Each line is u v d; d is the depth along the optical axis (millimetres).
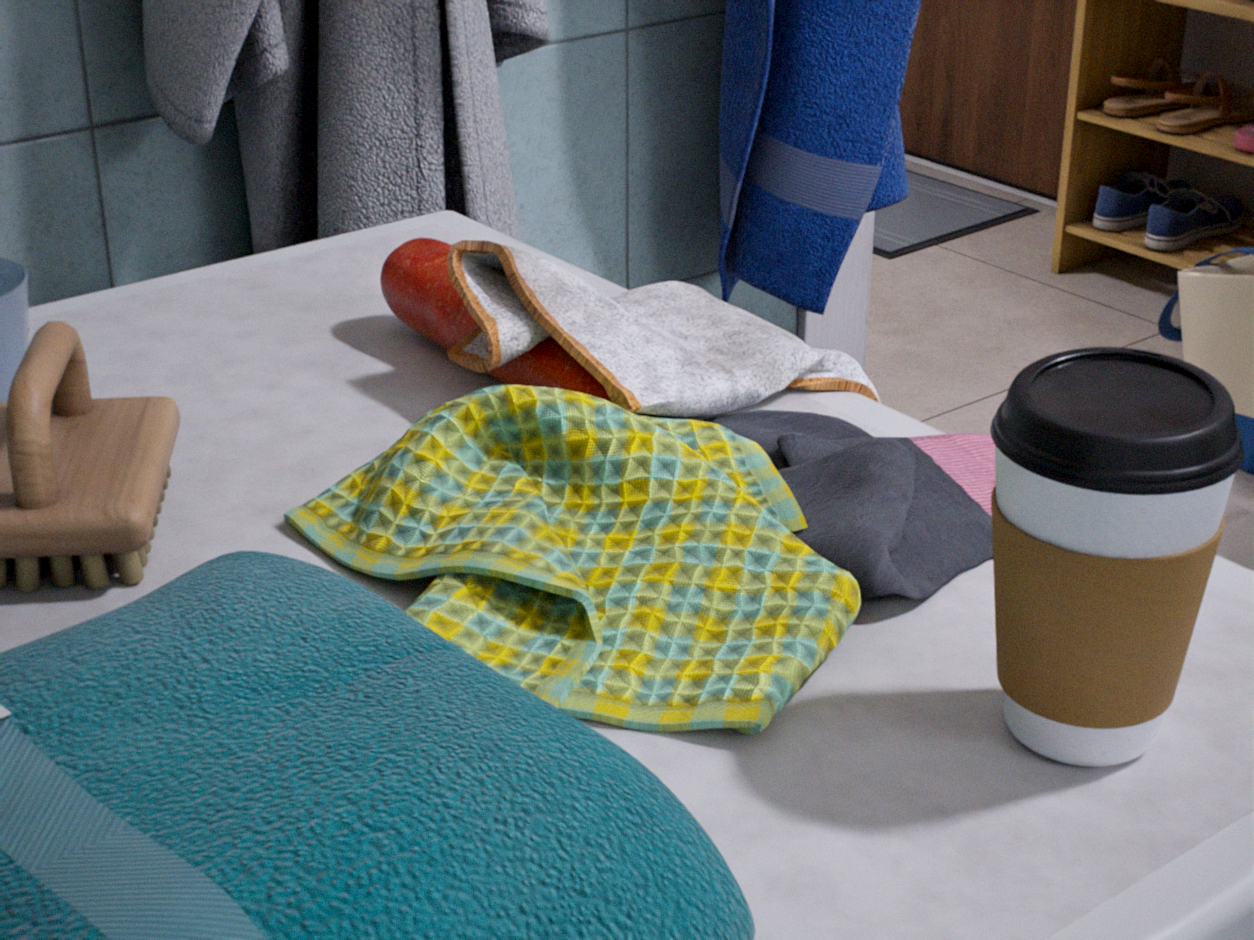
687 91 1402
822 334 1569
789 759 543
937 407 2837
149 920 394
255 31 1059
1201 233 3231
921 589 621
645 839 436
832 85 1300
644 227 1421
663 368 735
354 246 935
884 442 678
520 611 601
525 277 747
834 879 495
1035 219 3617
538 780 440
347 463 717
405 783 434
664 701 563
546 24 1126
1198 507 494
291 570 547
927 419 2799
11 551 614
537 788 437
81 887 407
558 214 1366
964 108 3805
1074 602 507
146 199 1161
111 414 682
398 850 416
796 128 1317
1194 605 516
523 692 482
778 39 1301
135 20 1118
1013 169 3748
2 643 600
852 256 1559
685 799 526
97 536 614
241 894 401
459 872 416
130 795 444
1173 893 490
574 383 733
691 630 589
